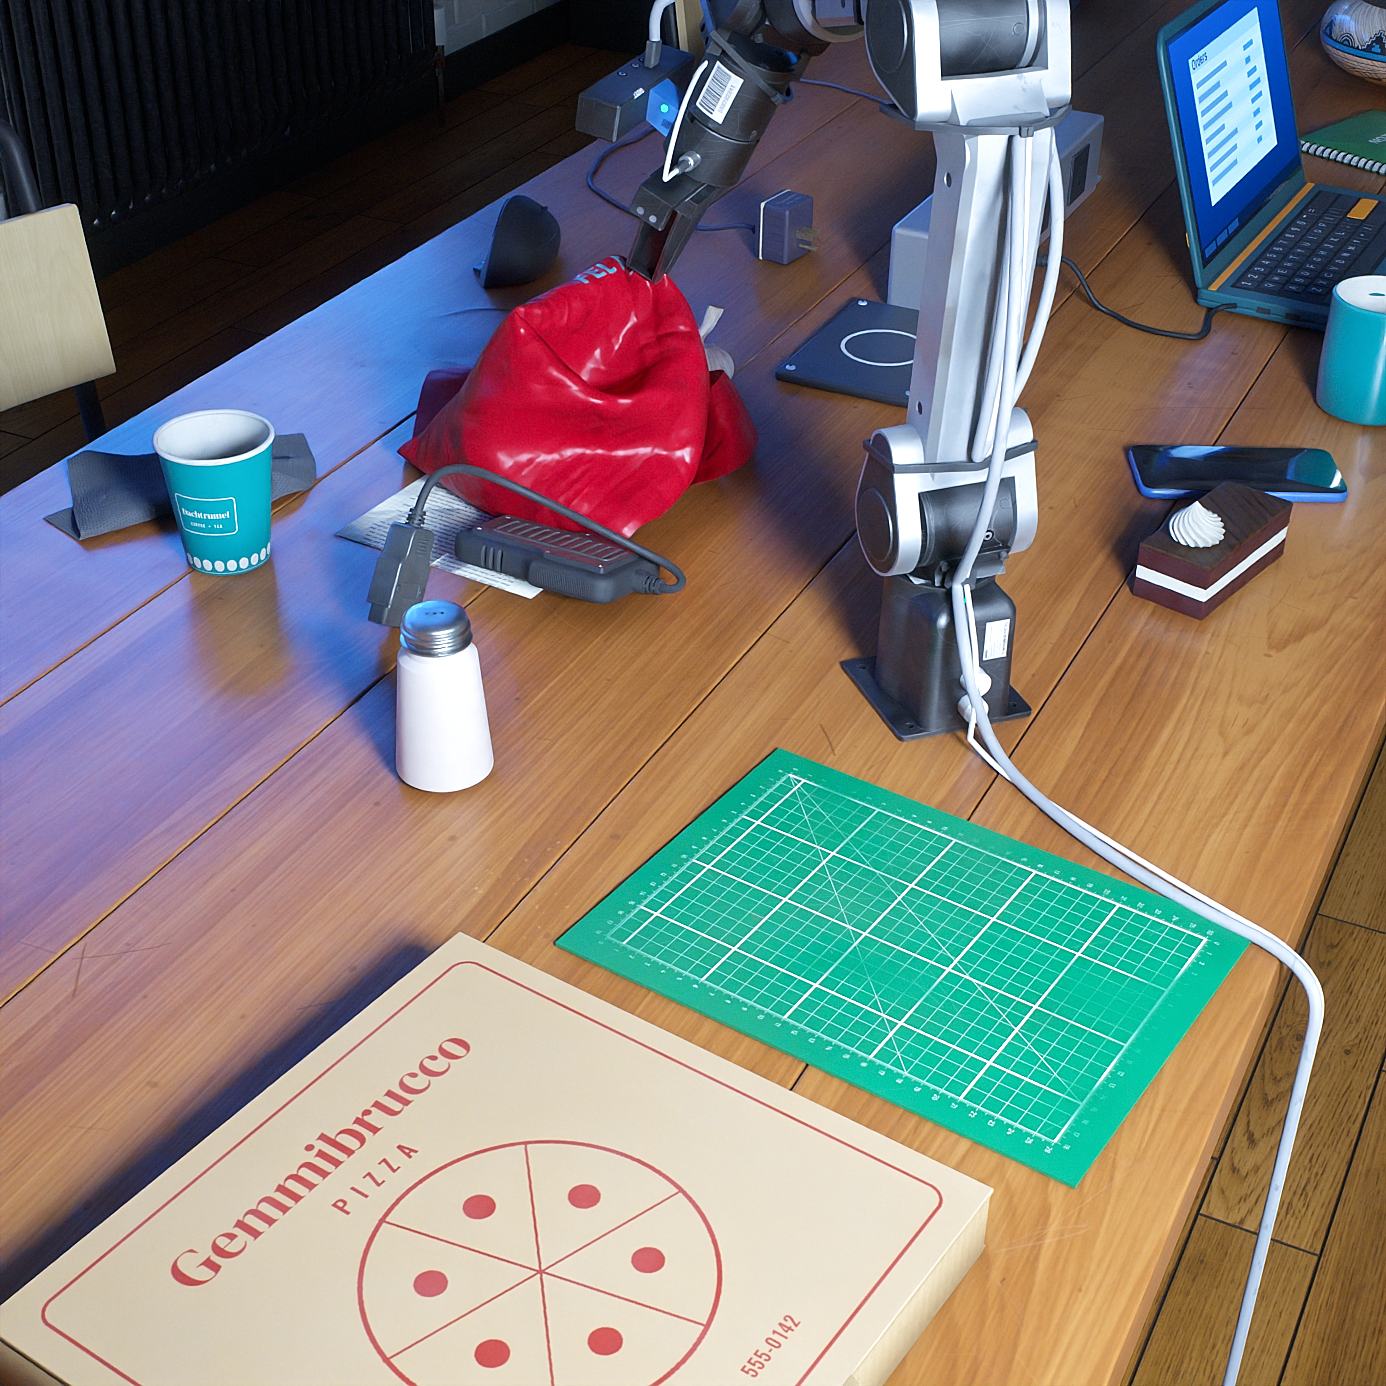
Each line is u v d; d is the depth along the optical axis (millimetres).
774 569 1431
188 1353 827
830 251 1923
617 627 1366
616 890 1132
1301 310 1775
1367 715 1289
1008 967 1083
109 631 1354
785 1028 1042
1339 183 2092
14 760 1232
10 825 1179
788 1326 841
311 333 1754
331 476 1539
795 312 1803
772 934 1103
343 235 3961
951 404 1171
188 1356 826
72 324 1993
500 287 1842
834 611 1386
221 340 3550
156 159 3623
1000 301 1118
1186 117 1771
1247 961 1094
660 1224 886
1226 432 1617
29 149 3439
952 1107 997
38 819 1184
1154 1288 944
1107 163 2133
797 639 1356
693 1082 957
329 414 1625
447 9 4561
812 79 2359
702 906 1122
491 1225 884
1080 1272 918
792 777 1222
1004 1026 1045
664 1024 1048
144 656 1329
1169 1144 983
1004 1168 969
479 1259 868
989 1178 963
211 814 1190
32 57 3287
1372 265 1858
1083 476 1552
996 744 1237
